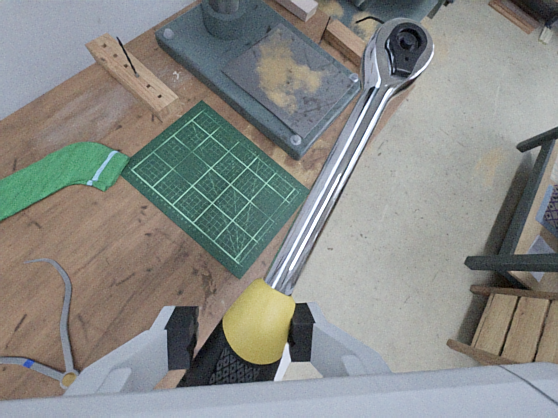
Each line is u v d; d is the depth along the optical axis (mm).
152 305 354
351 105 525
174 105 423
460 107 1797
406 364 1214
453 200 1549
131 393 50
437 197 1533
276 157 458
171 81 463
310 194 100
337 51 563
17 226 351
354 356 71
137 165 404
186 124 440
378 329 1238
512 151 1766
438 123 1712
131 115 429
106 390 57
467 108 1807
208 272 380
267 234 410
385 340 1229
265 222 416
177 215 393
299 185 447
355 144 100
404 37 103
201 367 84
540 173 1477
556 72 2136
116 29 503
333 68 492
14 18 372
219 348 84
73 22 435
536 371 60
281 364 1104
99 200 381
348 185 1442
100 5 451
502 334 1093
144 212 388
